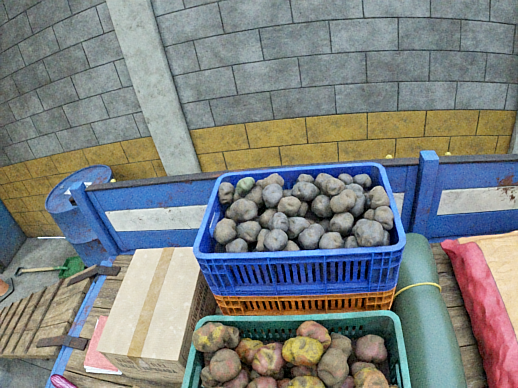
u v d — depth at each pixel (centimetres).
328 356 64.0
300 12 159.4
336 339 73.3
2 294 253.6
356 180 93.6
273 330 81.6
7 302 248.1
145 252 118.5
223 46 176.5
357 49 169.4
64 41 175.8
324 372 64.4
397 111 191.5
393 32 159.4
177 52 180.5
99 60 185.3
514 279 83.3
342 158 218.7
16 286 264.1
